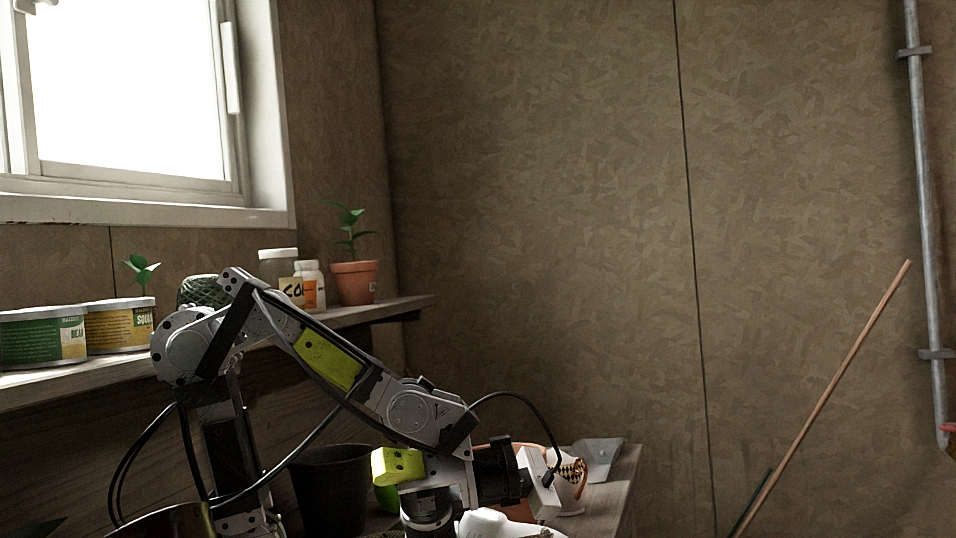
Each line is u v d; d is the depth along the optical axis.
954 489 2.185
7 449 1.057
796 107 2.238
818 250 2.238
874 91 2.194
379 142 2.440
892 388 2.210
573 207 2.377
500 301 2.433
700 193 2.300
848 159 2.214
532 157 2.398
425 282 2.481
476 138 2.432
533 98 2.392
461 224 2.451
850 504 2.242
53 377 0.901
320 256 2.015
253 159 1.879
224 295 1.328
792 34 2.234
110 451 1.234
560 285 2.393
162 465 1.345
